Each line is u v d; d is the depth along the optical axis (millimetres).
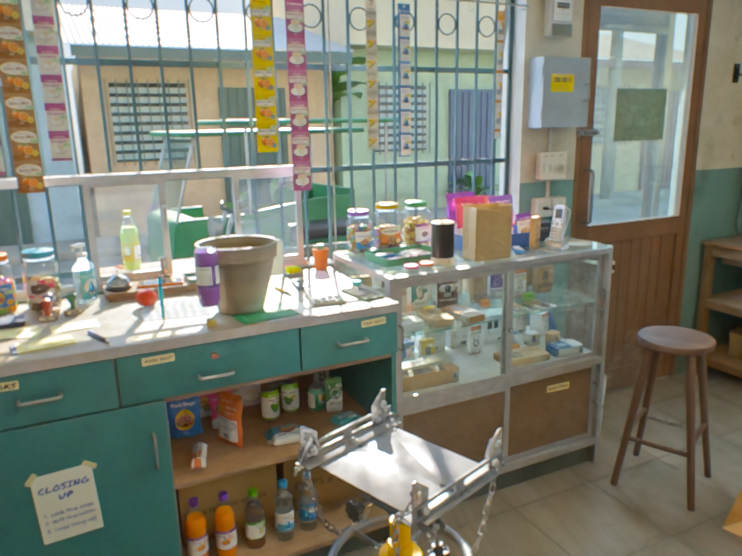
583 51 2922
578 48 2905
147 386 1730
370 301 2048
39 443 1635
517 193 2937
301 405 2391
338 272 2450
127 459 1747
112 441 1718
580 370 2663
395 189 2720
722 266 3715
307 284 2224
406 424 2286
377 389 2226
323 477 2307
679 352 2372
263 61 2204
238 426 2074
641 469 2734
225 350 1809
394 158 2688
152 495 1801
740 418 3178
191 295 2157
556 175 2950
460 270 2241
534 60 2769
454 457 1419
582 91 2845
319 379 2519
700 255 3604
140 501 1789
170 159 2282
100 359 1654
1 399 1572
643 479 2658
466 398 2383
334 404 2330
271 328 1852
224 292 1880
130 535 1797
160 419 1765
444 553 1353
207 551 2018
